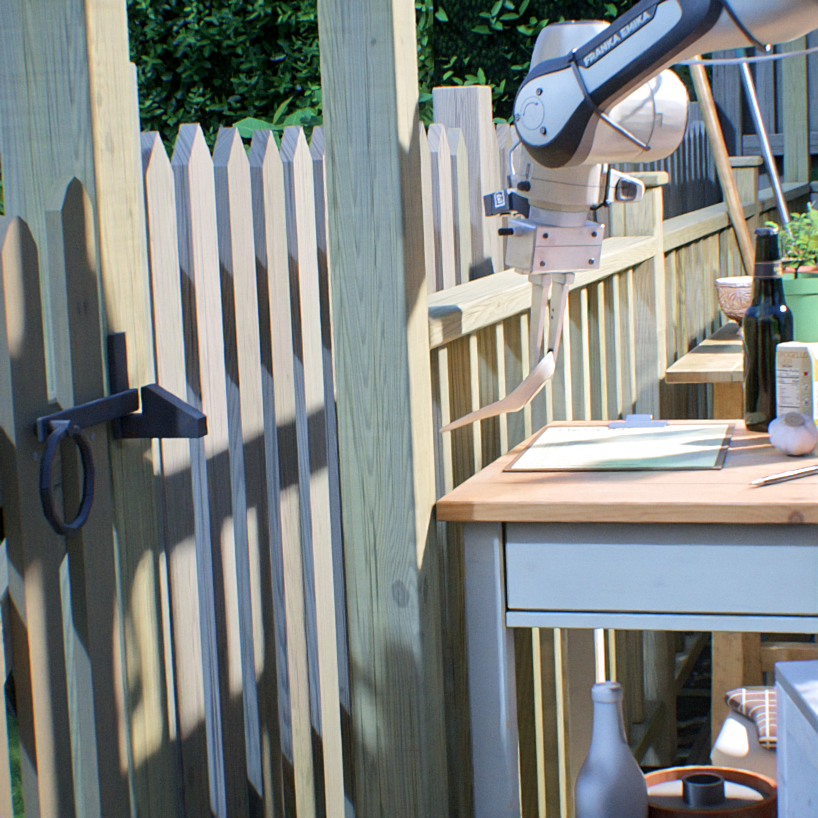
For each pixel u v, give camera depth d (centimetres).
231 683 239.5
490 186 358.7
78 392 187.9
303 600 264.6
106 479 193.7
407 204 192.4
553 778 269.6
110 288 194.9
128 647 198.5
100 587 192.2
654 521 194.6
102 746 192.4
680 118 197.5
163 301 220.7
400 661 197.1
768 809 230.7
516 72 686.2
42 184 193.9
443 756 203.5
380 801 199.7
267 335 253.7
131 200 199.9
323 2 190.3
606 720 227.1
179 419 193.5
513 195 212.9
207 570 233.9
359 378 194.4
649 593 198.1
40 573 180.1
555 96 190.2
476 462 226.3
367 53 189.9
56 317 186.2
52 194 185.9
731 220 426.1
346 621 282.5
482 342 237.2
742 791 238.6
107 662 193.6
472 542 201.7
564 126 190.0
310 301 268.5
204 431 194.8
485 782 204.8
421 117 580.4
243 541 245.3
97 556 191.7
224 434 237.9
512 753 204.9
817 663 179.2
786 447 216.4
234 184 241.5
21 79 193.0
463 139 347.5
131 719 199.3
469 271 350.9
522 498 199.6
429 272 326.1
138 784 200.5
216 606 235.0
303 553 269.3
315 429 270.1
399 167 190.8
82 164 192.6
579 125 189.6
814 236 334.0
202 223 231.8
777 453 220.4
